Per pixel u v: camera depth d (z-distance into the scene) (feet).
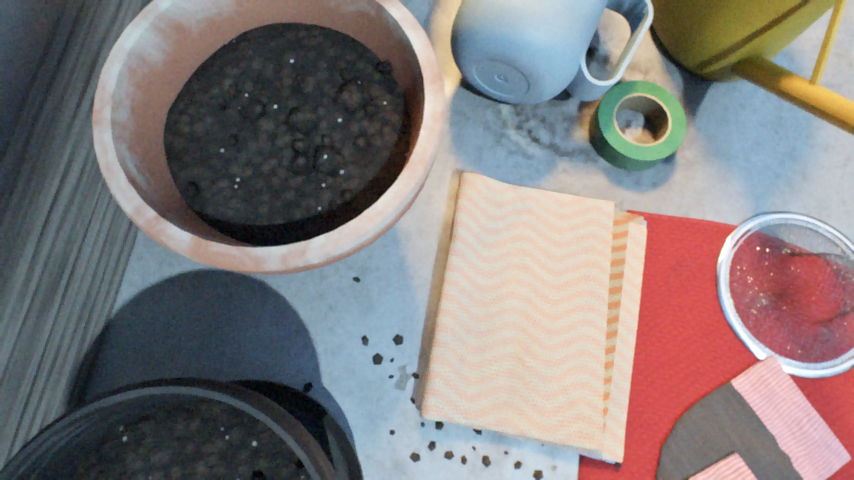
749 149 1.121
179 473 0.654
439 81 0.701
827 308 0.929
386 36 0.772
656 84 1.159
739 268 1.045
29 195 0.744
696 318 1.015
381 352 0.983
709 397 0.968
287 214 0.749
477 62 0.968
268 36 0.811
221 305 0.999
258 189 0.759
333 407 0.954
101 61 0.849
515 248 1.014
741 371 0.990
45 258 0.794
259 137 0.784
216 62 0.808
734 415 0.958
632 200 1.082
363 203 0.747
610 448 0.919
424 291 1.017
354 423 0.947
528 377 0.946
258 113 0.773
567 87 1.044
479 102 1.135
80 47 0.798
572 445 0.909
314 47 0.811
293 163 0.749
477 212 1.009
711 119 1.139
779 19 0.935
